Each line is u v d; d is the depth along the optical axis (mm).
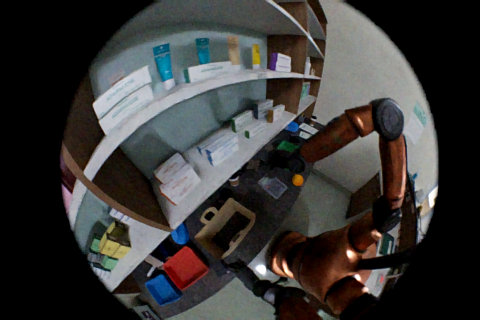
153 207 194
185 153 371
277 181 609
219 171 315
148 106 81
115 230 115
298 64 347
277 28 193
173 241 392
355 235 215
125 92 61
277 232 1140
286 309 64
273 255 785
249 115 442
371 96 463
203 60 186
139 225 184
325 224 1120
